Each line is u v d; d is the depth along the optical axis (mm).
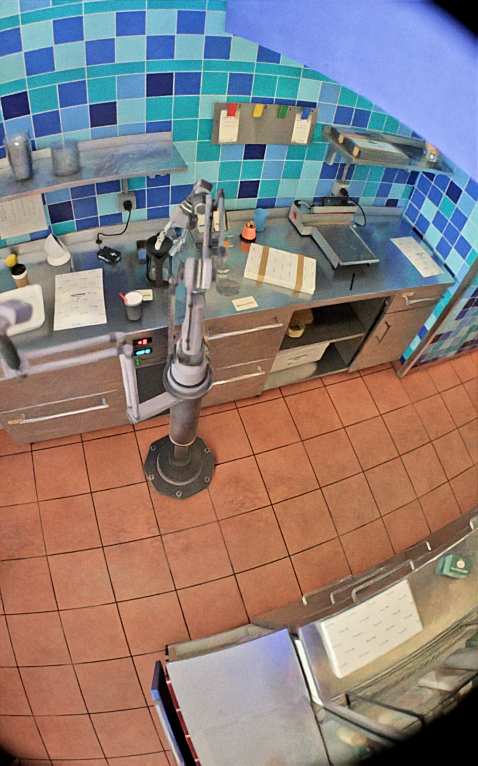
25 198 1448
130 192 1582
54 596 1633
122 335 960
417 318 1984
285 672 824
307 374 2243
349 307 2108
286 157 1607
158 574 1742
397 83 496
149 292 1541
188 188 1647
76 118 1233
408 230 1959
